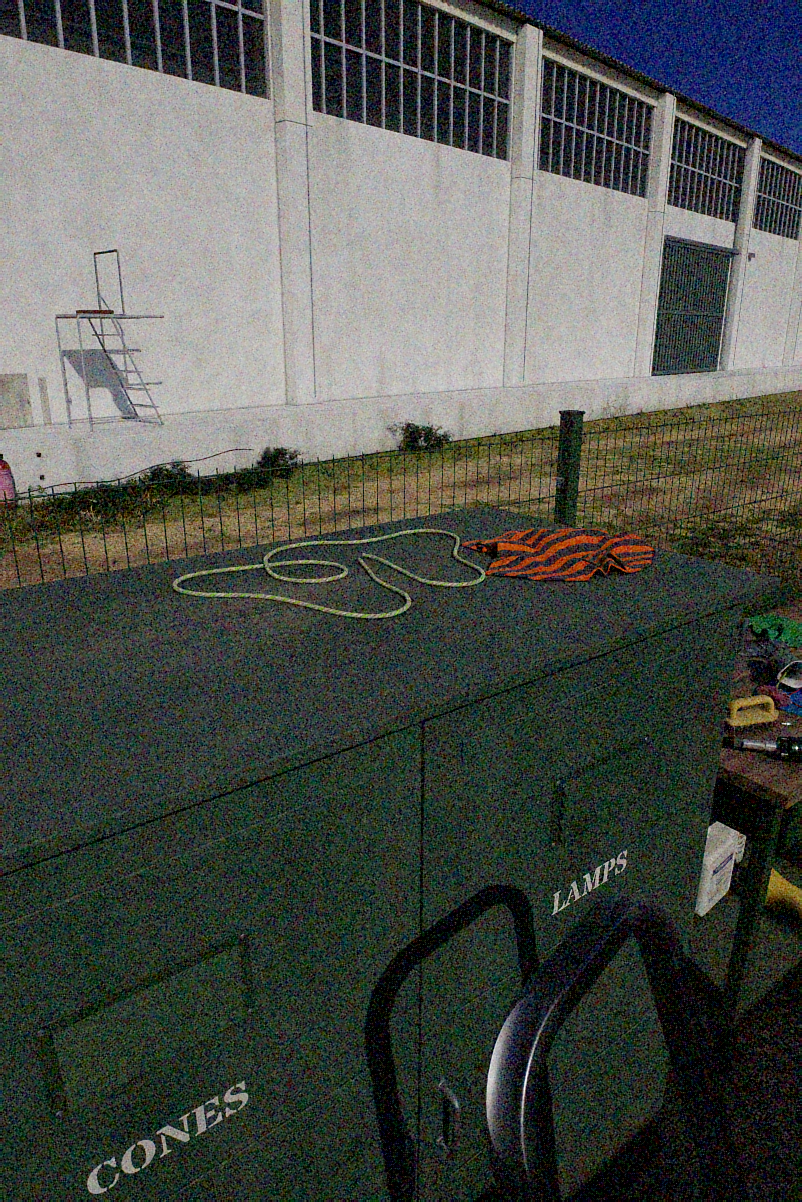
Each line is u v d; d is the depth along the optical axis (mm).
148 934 749
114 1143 790
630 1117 1602
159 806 672
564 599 1173
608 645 1021
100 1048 743
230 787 713
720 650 1297
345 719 809
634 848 1296
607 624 1072
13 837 617
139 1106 797
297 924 867
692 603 1155
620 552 1380
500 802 1036
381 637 1027
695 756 1343
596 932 736
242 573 1300
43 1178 747
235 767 719
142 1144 812
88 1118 762
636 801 1254
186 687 882
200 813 749
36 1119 725
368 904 930
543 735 1055
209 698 855
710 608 1159
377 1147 1076
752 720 1912
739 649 1325
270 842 812
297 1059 926
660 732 1246
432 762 933
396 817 919
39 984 691
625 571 1291
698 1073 839
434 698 855
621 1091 1537
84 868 689
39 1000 695
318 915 883
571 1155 1475
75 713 820
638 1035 1512
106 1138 782
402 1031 1039
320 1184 1019
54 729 787
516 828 1074
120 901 716
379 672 921
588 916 767
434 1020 1077
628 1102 1574
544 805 1101
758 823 1752
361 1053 998
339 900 898
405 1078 1072
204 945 794
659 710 1226
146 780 698
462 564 1350
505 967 1151
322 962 908
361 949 944
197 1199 885
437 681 897
